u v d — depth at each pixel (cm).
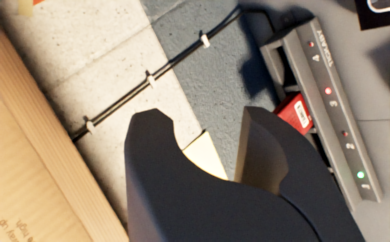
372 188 55.1
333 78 50.5
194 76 57.5
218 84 60.1
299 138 13.5
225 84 60.9
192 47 57.4
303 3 50.5
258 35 62.7
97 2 49.2
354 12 44.5
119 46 50.9
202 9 58.8
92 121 48.3
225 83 60.9
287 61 56.4
